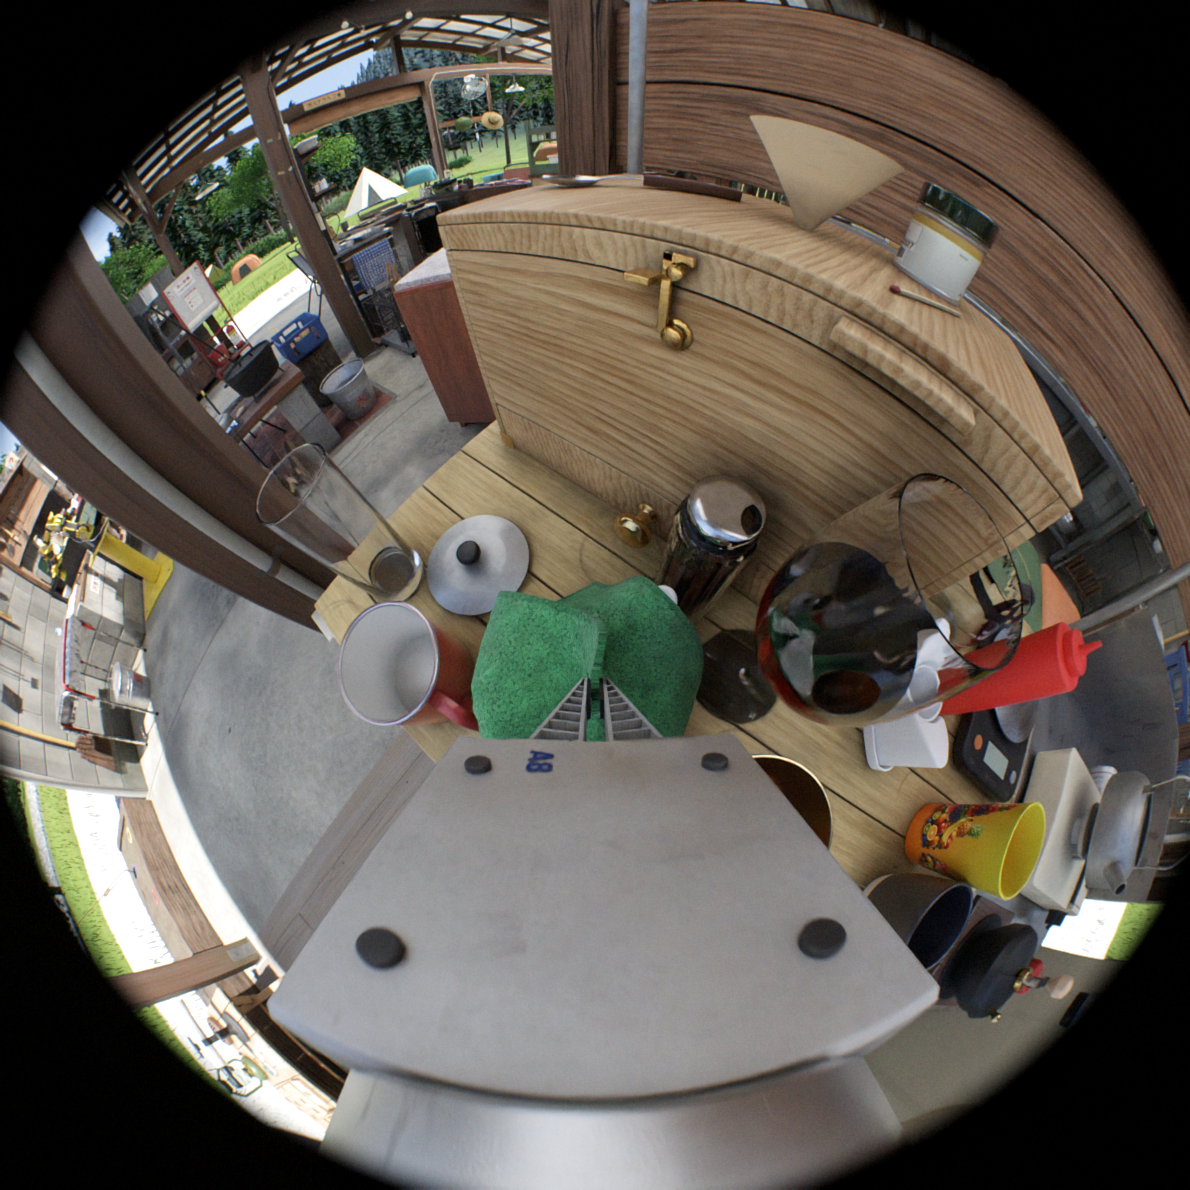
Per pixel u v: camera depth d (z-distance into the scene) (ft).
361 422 4.693
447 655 0.732
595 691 0.583
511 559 0.993
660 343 0.506
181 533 0.562
